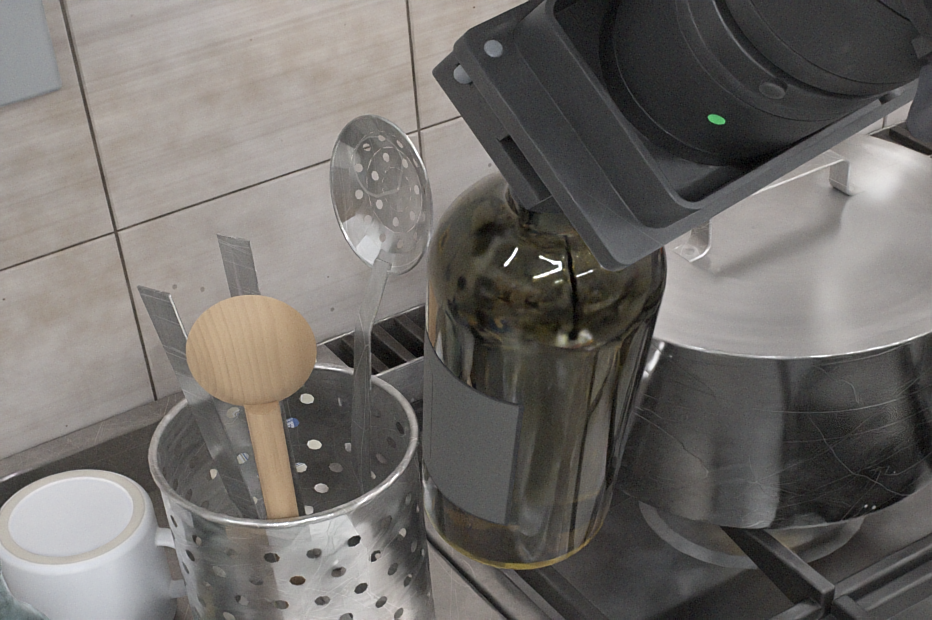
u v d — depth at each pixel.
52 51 0.801
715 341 0.861
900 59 0.328
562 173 0.385
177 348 0.810
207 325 0.688
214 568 0.936
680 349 0.873
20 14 0.781
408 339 1.132
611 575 1.033
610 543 1.057
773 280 0.896
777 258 0.912
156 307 0.796
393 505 0.813
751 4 0.336
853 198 0.961
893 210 0.949
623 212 0.388
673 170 0.395
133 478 1.042
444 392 0.568
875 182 0.977
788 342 0.856
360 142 0.818
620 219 0.387
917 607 0.996
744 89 0.357
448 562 0.990
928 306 0.876
